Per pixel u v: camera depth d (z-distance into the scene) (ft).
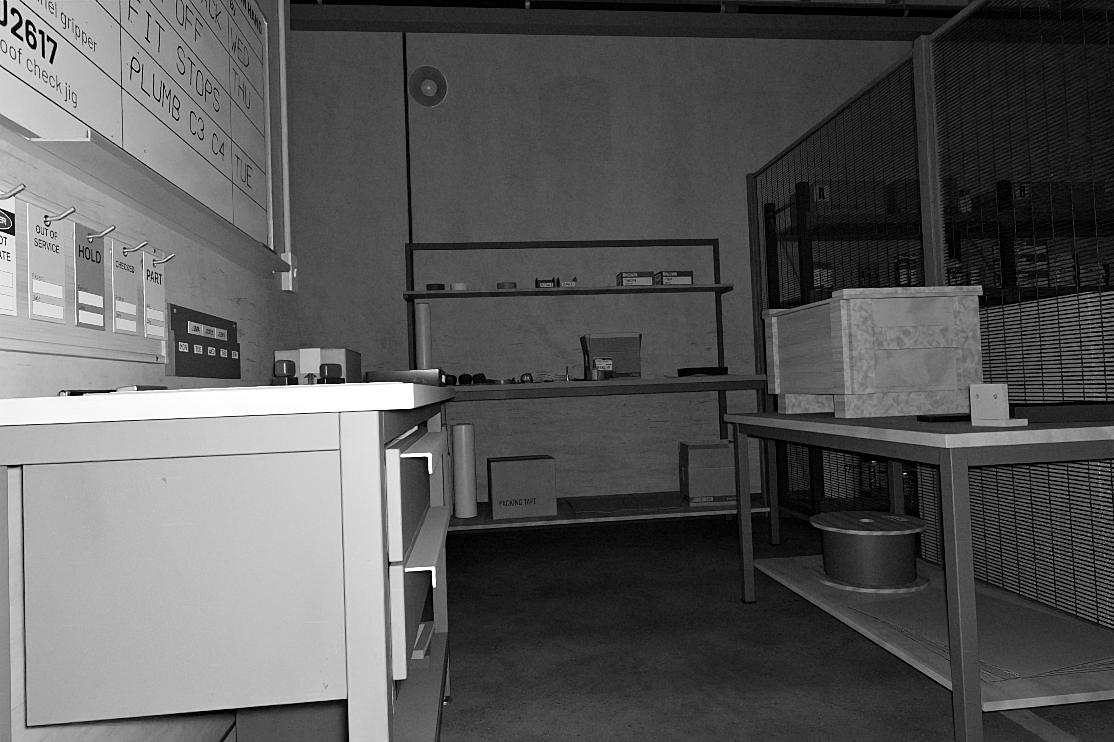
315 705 4.393
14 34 2.826
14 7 2.835
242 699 2.468
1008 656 5.574
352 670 2.374
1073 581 7.167
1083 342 7.143
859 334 7.099
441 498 6.553
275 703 2.480
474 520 12.065
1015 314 8.027
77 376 3.331
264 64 6.346
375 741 2.374
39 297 2.863
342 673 2.508
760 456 14.810
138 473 2.456
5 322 2.743
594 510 12.221
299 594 2.501
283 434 2.375
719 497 12.570
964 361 7.214
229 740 4.589
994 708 4.993
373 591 2.390
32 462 2.286
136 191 3.609
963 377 7.207
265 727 4.355
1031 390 7.835
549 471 12.254
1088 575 7.182
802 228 13.336
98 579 2.430
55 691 2.402
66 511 2.426
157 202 3.821
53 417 2.175
